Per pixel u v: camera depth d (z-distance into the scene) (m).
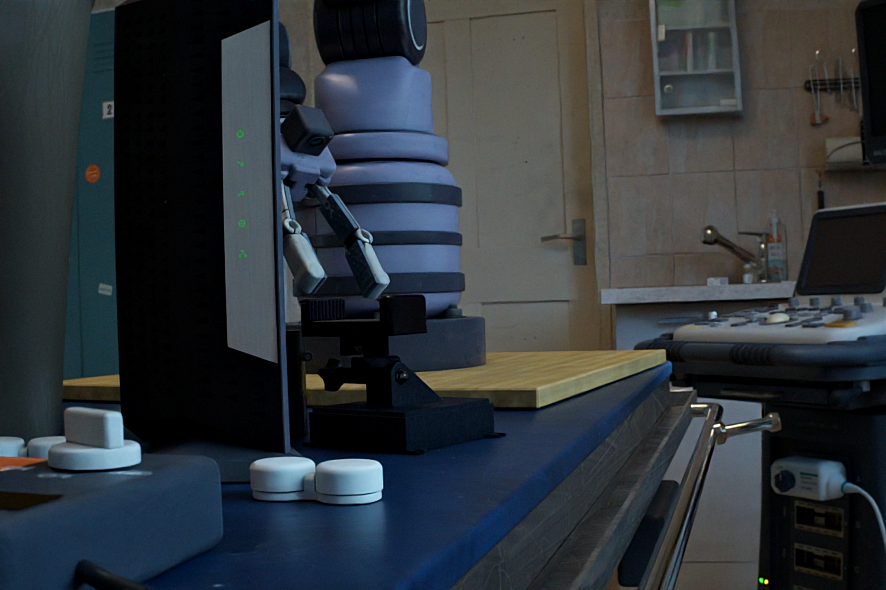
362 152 1.013
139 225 0.543
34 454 0.533
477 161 3.693
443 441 0.604
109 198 3.398
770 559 1.967
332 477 0.437
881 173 3.197
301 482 0.449
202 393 0.512
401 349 0.982
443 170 1.050
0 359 0.614
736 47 3.216
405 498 0.450
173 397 0.520
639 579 0.702
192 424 0.518
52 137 0.653
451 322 1.006
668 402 1.237
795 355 1.571
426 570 0.333
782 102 3.284
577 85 3.584
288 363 0.658
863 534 1.758
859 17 2.190
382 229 1.004
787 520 1.951
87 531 0.277
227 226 0.512
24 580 0.247
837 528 1.851
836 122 3.237
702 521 2.911
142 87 0.539
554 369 0.957
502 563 0.438
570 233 3.589
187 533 0.334
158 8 0.528
